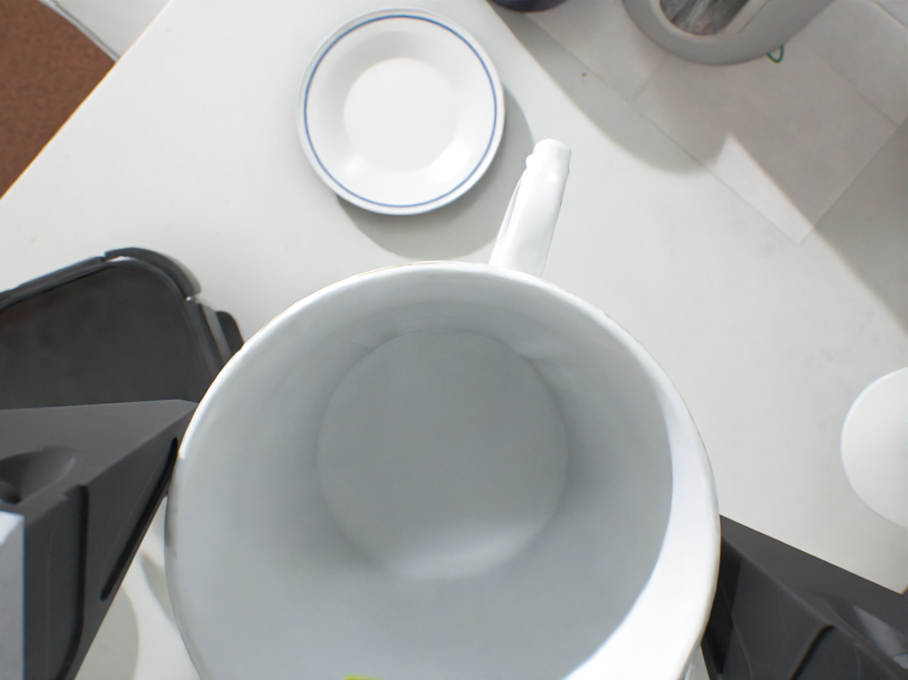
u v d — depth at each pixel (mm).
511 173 432
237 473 131
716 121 430
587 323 115
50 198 434
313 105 421
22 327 352
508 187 432
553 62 432
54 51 1183
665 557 125
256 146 433
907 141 430
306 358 135
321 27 433
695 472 115
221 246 433
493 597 175
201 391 351
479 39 432
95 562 93
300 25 433
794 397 429
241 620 125
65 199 434
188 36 434
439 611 173
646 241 431
